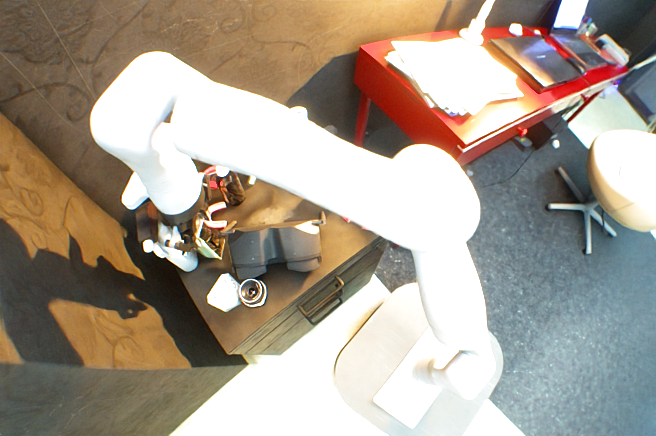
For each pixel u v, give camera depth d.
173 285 0.598
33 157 0.124
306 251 0.496
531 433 1.189
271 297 0.508
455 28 0.785
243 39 0.369
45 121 0.127
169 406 0.456
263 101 0.185
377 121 1.007
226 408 0.807
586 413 1.327
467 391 0.521
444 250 0.278
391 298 0.870
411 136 0.682
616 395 1.437
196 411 0.690
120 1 0.122
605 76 1.117
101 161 0.281
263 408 0.862
